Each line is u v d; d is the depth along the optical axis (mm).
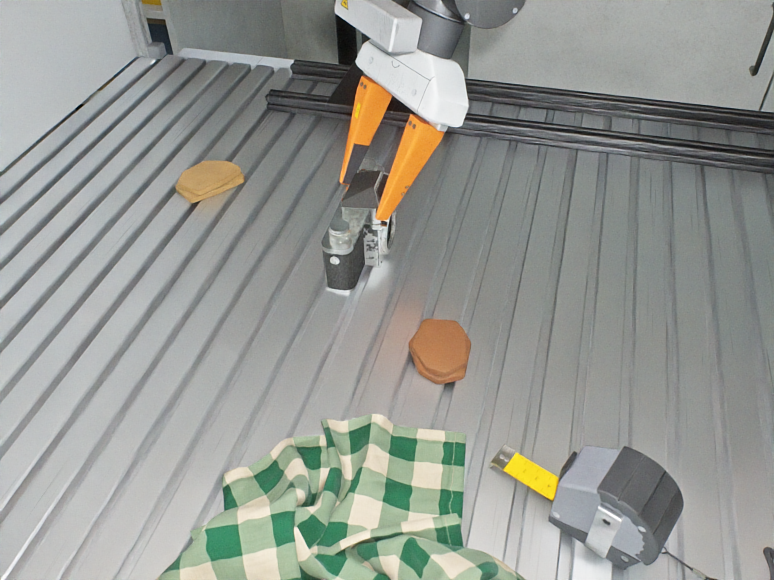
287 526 443
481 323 625
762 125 840
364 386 591
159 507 508
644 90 1411
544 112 890
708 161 792
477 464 535
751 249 692
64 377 603
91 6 912
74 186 788
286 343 612
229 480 505
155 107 915
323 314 636
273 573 430
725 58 1331
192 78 989
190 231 727
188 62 1007
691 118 857
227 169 783
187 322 634
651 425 543
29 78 829
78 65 907
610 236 710
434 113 558
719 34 1304
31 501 505
